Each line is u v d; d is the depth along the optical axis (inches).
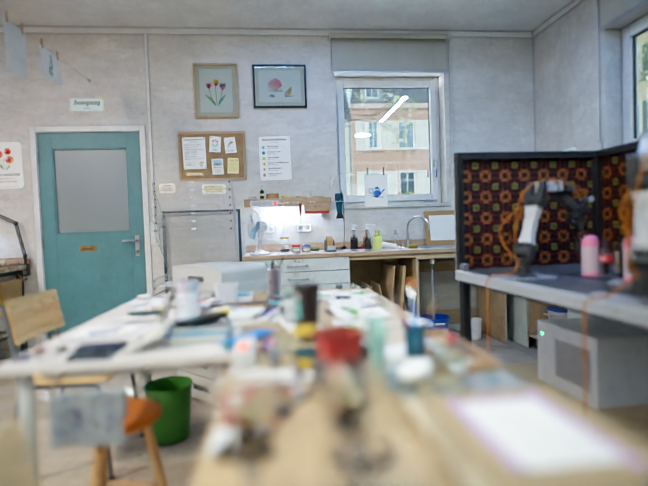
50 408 45.84
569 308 63.77
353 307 73.52
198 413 102.81
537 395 30.57
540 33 167.86
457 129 170.51
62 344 55.81
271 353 43.28
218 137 160.85
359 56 164.96
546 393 31.19
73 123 155.95
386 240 167.65
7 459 24.33
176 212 145.82
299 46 163.32
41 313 84.50
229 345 51.28
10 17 146.56
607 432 25.19
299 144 164.40
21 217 155.10
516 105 172.68
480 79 170.86
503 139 172.55
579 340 79.84
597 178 102.06
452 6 149.77
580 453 22.98
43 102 154.72
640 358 76.90
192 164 160.19
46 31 153.41
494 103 171.73
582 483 20.42
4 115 153.53
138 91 157.90
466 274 92.36
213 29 159.19
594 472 21.27
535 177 101.67
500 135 172.37
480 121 171.37
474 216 99.96
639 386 77.04
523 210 101.51
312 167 165.15
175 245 160.83
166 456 83.47
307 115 164.38
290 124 163.83
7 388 124.80
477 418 27.53
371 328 38.73
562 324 87.41
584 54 145.00
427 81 173.38
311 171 165.16
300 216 155.58
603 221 102.46
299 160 164.57
